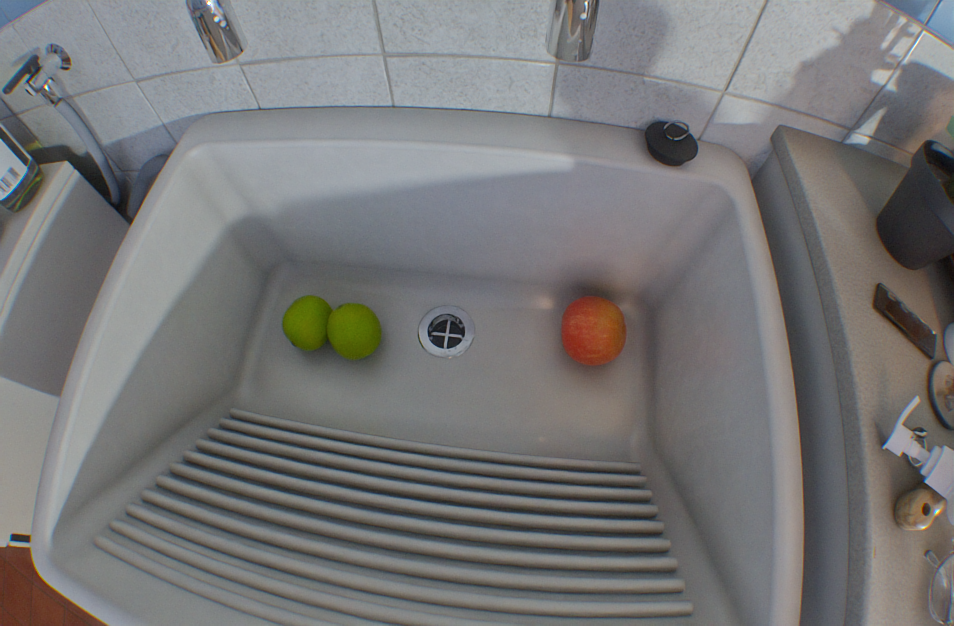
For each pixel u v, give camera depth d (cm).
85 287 47.3
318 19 30.4
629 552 33.0
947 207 19.6
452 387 52.5
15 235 35.4
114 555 24.0
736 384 31.6
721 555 28.4
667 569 30.3
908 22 19.5
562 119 37.9
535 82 34.9
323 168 40.3
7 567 80.8
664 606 26.3
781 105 31.5
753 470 27.0
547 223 44.6
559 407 51.3
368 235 50.4
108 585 21.2
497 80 35.2
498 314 56.8
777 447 25.2
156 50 32.1
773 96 30.9
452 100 37.8
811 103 30.2
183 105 39.1
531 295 57.1
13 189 34.3
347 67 35.0
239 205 46.5
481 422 50.6
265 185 43.3
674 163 35.0
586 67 32.9
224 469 37.0
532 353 54.4
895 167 32.0
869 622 15.8
